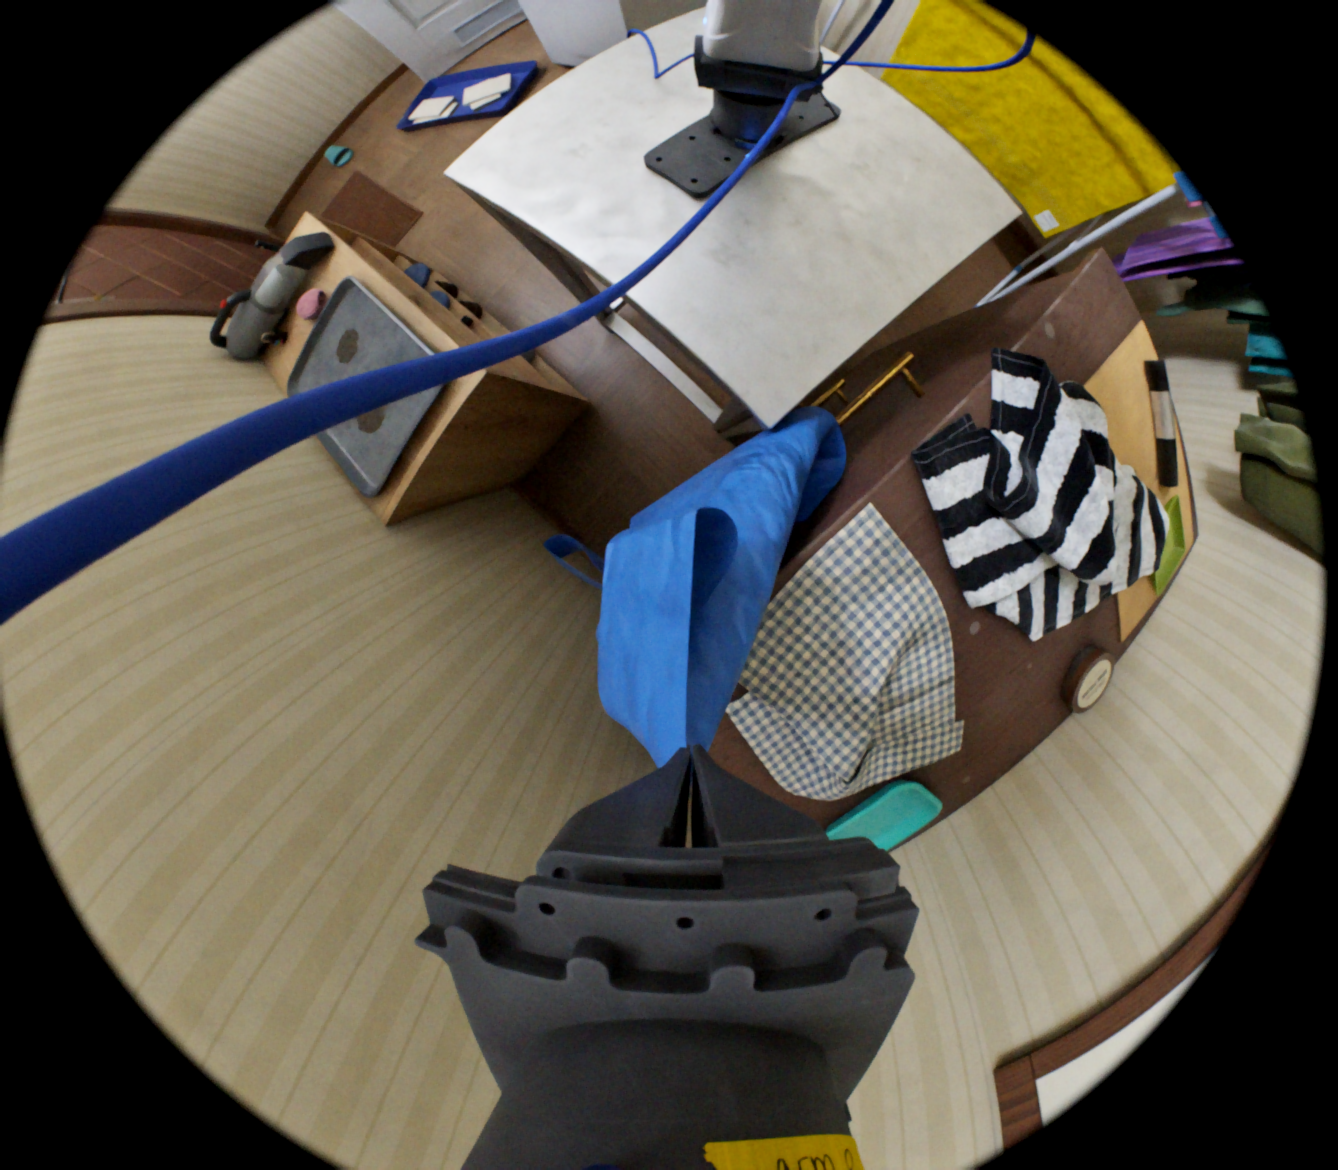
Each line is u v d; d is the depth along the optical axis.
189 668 0.200
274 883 0.162
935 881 0.300
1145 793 0.148
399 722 0.386
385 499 0.549
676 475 1.041
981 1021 0.122
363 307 0.438
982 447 0.221
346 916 0.192
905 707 0.304
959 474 0.230
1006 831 0.275
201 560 0.259
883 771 0.323
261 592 0.320
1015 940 0.169
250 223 0.615
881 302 0.246
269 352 0.470
